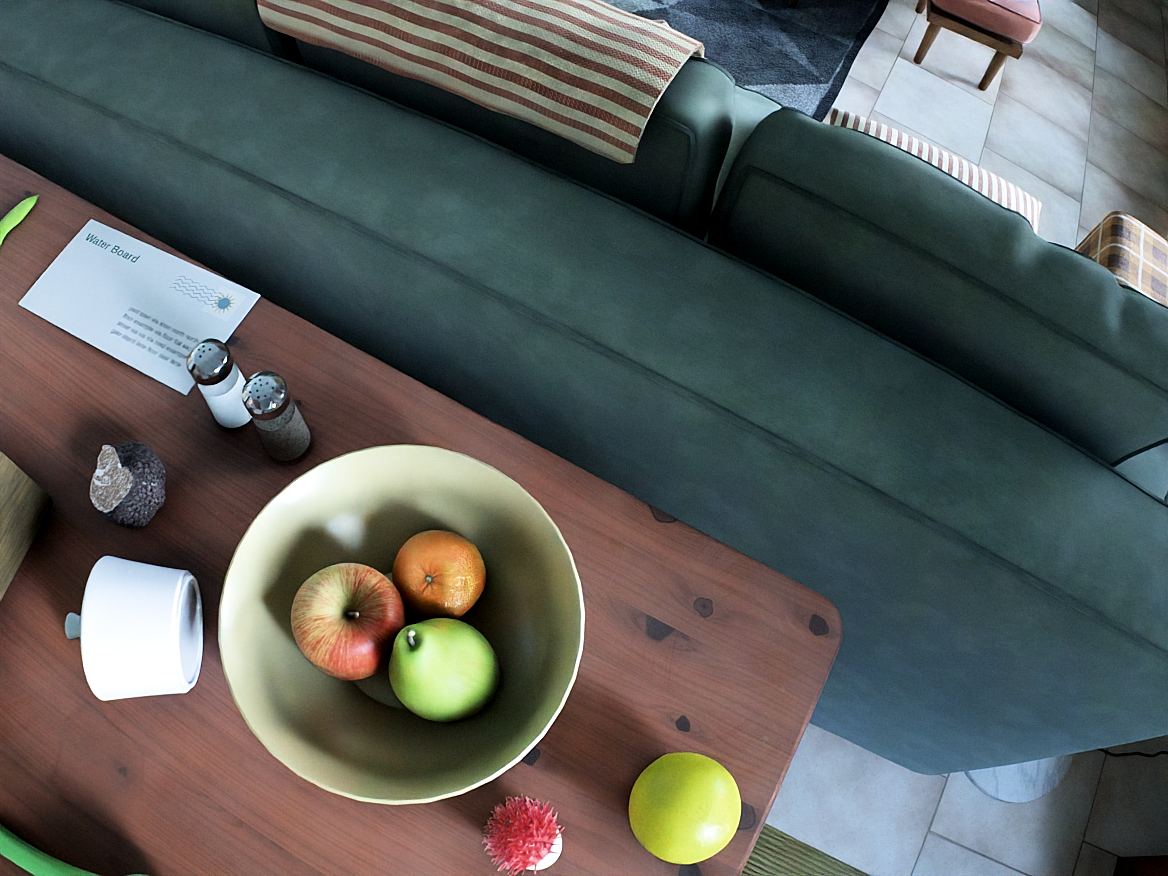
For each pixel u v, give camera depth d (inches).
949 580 24.66
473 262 25.28
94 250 25.36
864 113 78.75
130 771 18.59
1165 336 23.74
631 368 24.72
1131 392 24.29
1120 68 94.95
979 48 89.23
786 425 24.16
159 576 18.29
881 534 24.62
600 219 26.26
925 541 24.05
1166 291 40.49
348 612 19.17
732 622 22.80
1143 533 24.05
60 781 18.07
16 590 20.07
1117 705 25.77
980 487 23.76
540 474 24.02
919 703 34.43
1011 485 23.96
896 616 28.42
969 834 48.60
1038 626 24.24
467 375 29.15
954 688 31.26
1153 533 24.12
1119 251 41.21
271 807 18.88
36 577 20.35
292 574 20.60
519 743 18.19
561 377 26.17
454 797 19.73
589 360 25.16
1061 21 97.67
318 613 18.35
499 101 26.60
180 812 18.38
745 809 20.51
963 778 50.31
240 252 29.98
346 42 27.26
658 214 30.18
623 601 22.67
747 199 27.13
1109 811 50.08
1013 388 27.51
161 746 19.04
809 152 25.39
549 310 25.01
